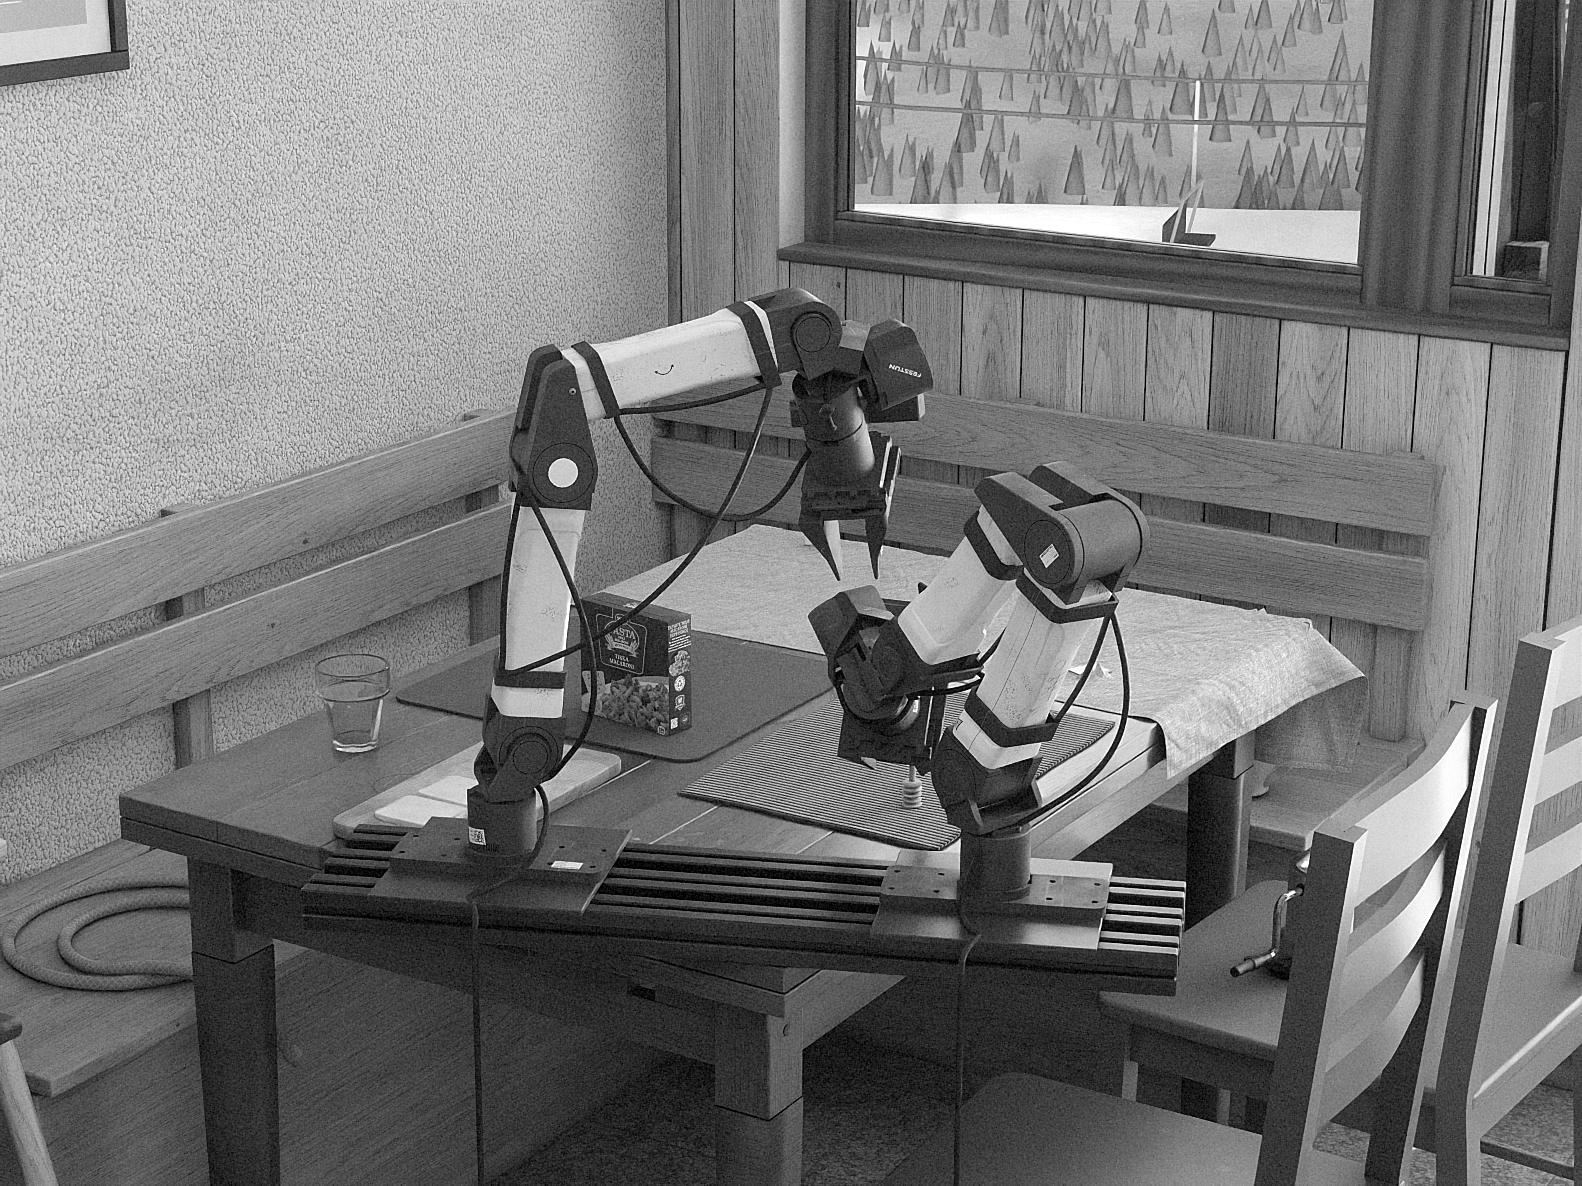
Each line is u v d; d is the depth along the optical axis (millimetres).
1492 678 3910
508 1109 3742
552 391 2510
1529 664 2816
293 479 3729
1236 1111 3820
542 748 2605
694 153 4382
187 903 3405
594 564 4420
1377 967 2492
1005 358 4185
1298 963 2374
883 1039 4100
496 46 4019
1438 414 3858
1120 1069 3211
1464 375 3826
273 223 3690
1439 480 3880
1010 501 2417
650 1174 3753
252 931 2999
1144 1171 2822
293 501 3729
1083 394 4133
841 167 4348
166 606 3634
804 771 3025
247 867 2887
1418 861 2632
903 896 2571
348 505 3823
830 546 2696
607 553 4445
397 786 2940
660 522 4557
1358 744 3967
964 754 2540
